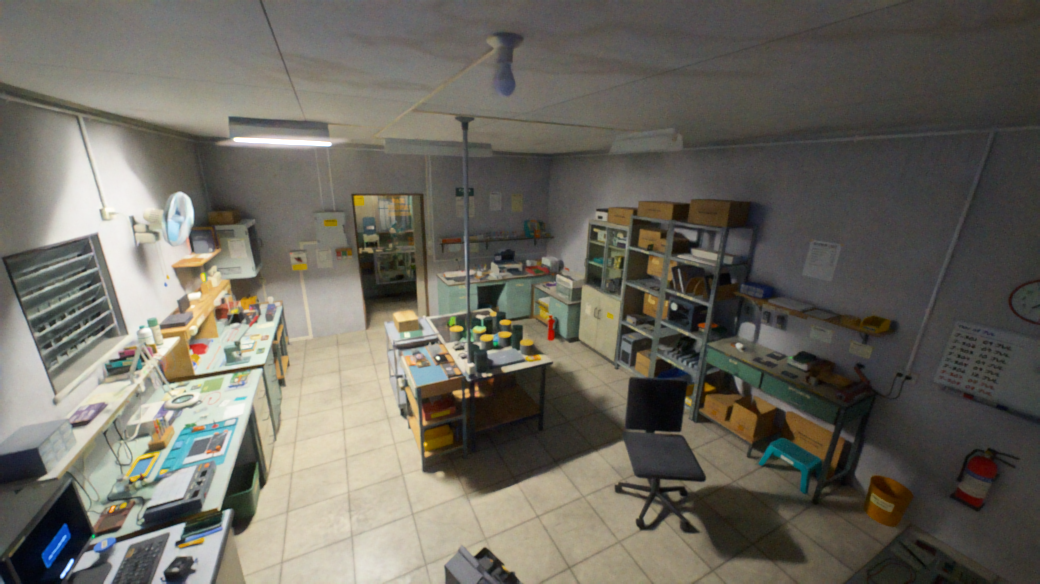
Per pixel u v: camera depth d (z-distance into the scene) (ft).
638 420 9.264
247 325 12.685
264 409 9.900
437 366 10.105
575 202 19.179
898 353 8.587
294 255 16.282
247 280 15.990
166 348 8.484
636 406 9.211
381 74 4.706
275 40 3.555
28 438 4.994
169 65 4.491
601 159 17.021
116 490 6.180
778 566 7.674
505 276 19.485
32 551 4.125
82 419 5.904
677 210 12.271
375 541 8.025
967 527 7.904
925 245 8.002
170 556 5.146
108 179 8.148
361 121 9.085
